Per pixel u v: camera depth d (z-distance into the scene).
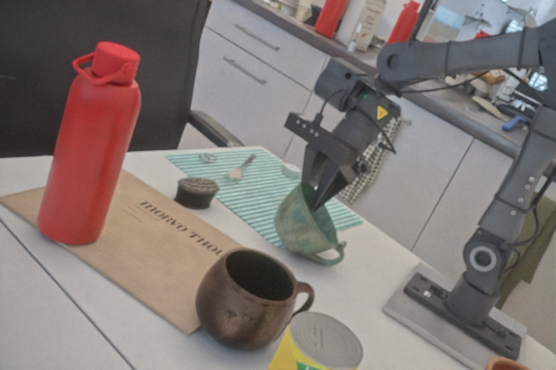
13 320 0.528
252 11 2.090
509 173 0.788
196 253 0.738
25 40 1.073
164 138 1.305
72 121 0.589
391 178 1.847
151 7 1.226
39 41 1.088
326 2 1.977
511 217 0.783
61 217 0.627
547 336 1.614
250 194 0.973
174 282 0.665
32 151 1.155
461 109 1.763
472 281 0.811
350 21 1.988
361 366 0.676
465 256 0.810
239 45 2.165
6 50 1.056
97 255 0.653
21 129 1.117
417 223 1.809
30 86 1.098
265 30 2.088
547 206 1.531
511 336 0.856
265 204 0.962
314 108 1.995
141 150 1.287
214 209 0.875
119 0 1.178
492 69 0.777
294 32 1.991
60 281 0.597
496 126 1.789
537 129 0.751
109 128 0.593
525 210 0.771
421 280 0.901
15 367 0.484
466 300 0.828
